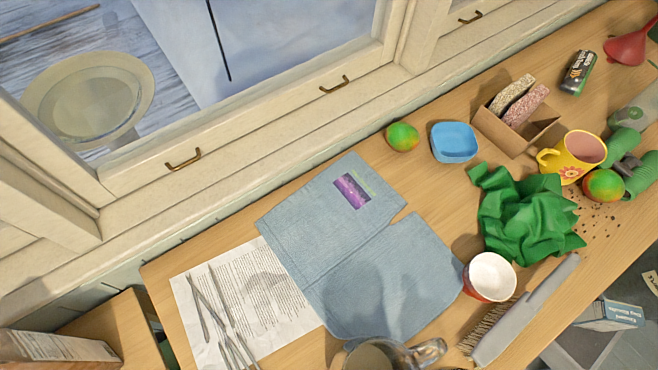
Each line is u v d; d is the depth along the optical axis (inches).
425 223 28.62
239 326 24.69
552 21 35.26
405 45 29.39
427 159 31.70
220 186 25.03
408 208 29.34
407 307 25.45
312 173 30.76
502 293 23.91
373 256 27.22
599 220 29.17
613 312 42.79
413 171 31.07
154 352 25.89
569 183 30.11
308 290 25.88
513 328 22.74
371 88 29.78
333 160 31.44
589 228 28.80
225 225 28.29
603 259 27.56
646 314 54.35
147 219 23.83
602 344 47.68
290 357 23.84
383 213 28.97
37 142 17.63
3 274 21.75
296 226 28.24
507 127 30.31
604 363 54.35
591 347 47.48
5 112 15.63
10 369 16.01
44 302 21.34
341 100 29.08
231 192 24.83
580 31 40.65
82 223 21.30
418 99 32.92
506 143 31.34
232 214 29.87
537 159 29.33
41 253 22.44
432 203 29.61
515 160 31.85
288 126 27.69
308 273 26.48
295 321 24.93
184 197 24.56
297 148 26.71
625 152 30.48
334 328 24.51
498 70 37.28
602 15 42.19
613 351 55.19
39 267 22.01
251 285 26.06
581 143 29.56
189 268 26.58
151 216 23.85
